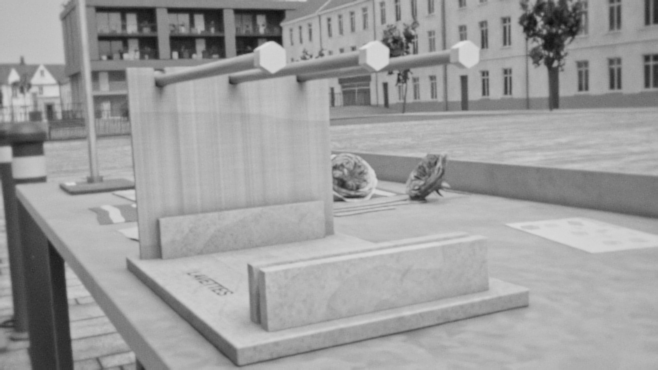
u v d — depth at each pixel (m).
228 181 0.844
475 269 0.606
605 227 0.949
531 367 0.475
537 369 0.472
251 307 0.554
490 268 0.755
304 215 0.875
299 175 0.884
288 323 0.533
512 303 0.605
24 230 2.229
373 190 1.341
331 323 0.541
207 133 0.829
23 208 2.221
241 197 0.853
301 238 0.876
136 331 0.605
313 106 0.885
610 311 0.588
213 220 0.825
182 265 0.769
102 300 0.758
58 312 1.961
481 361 0.491
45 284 2.258
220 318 0.568
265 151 0.862
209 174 0.834
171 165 0.813
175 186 0.817
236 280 0.691
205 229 0.822
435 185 1.238
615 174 1.060
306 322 0.539
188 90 0.815
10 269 3.162
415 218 1.098
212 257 0.804
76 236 1.079
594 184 1.097
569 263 0.761
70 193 1.640
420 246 0.584
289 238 0.869
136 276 0.791
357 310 0.558
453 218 1.082
